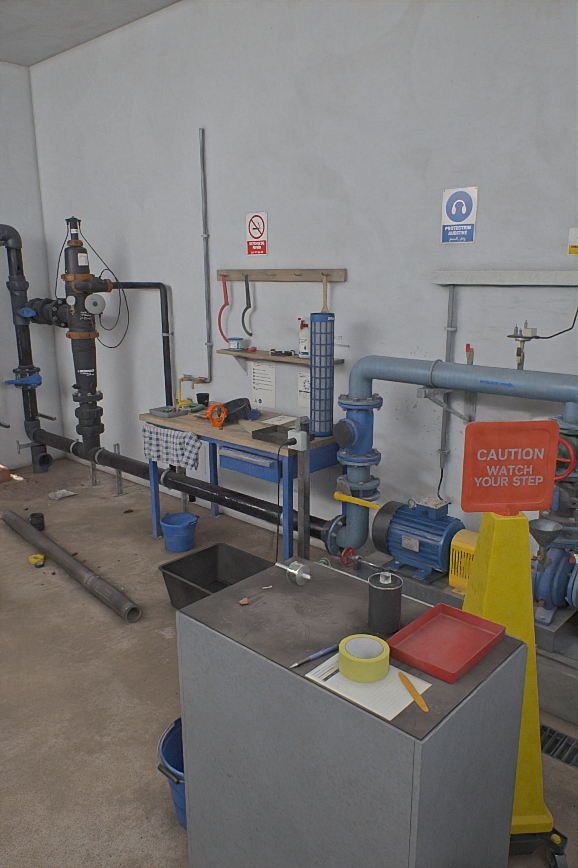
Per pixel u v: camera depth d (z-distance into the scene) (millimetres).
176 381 4812
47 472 5717
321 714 1329
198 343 4563
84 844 2006
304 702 1358
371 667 1322
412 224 3277
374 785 1264
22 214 5519
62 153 5266
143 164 4606
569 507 2588
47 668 2896
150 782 2247
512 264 2975
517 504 1807
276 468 3387
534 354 2983
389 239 3382
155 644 3077
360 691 1305
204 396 4299
